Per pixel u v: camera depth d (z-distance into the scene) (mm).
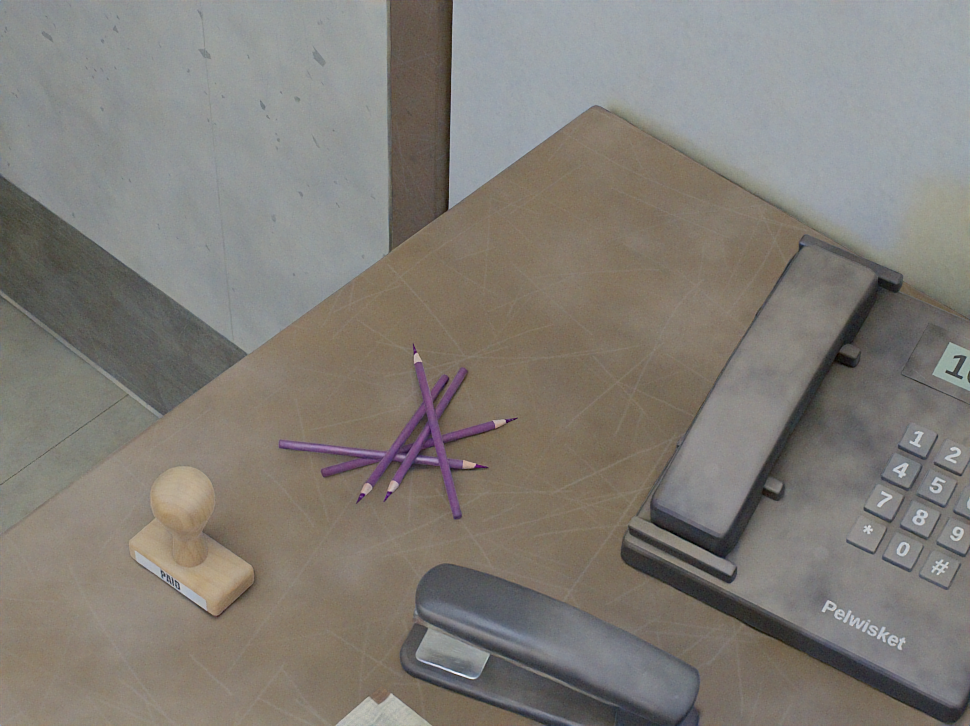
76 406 2052
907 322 1021
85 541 993
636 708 887
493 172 1398
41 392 2064
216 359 1853
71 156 1831
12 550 987
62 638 951
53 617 960
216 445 1040
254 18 1482
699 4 1159
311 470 1030
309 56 1458
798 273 1006
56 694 929
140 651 947
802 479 984
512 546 999
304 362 1084
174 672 939
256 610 966
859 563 958
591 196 1187
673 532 967
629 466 1038
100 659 943
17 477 1983
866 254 1178
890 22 1065
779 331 985
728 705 936
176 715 923
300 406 1061
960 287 1139
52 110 1806
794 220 1177
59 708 923
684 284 1136
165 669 941
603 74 1255
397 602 972
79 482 1019
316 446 1025
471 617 897
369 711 926
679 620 970
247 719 922
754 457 955
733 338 1107
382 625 962
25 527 998
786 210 1206
